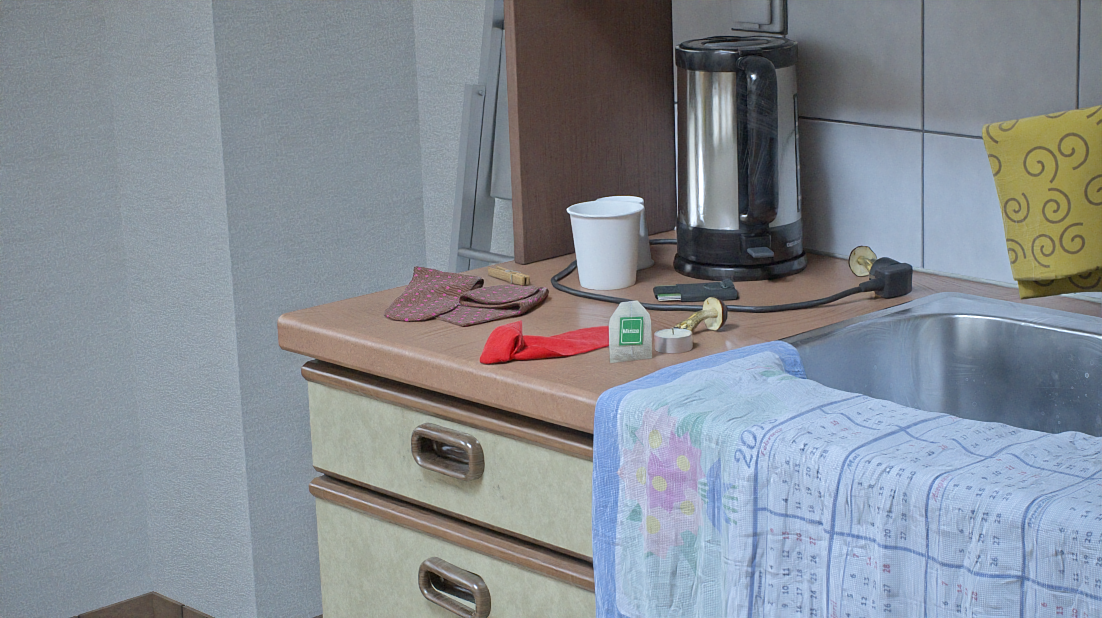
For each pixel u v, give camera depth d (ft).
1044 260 7.187
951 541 5.977
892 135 8.388
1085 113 7.064
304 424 12.343
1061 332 7.510
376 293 8.406
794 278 8.380
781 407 6.692
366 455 7.995
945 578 6.012
